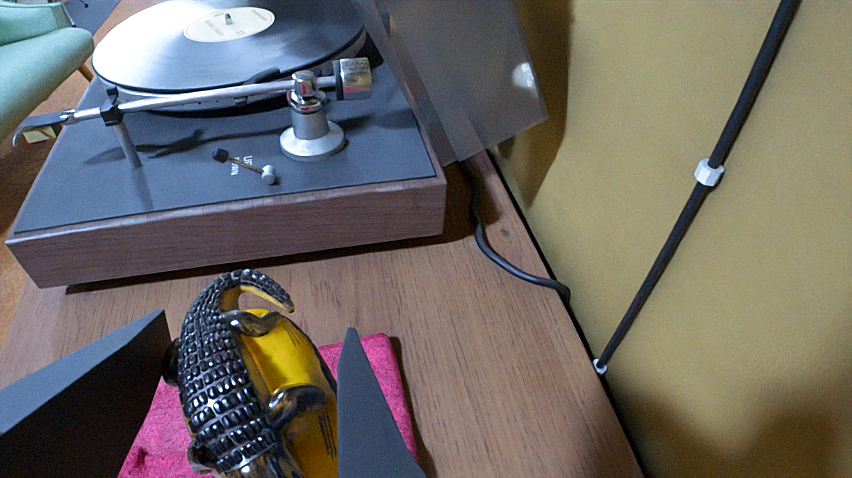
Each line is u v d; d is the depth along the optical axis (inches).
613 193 12.56
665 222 10.57
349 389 3.08
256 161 14.92
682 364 10.51
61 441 2.65
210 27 19.00
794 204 7.04
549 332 14.57
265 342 3.76
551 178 16.14
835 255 6.36
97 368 2.97
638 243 11.74
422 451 11.97
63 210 13.20
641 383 12.28
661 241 10.81
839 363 6.40
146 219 13.15
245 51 17.31
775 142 7.23
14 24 66.47
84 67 76.60
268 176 13.80
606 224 13.13
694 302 9.90
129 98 15.91
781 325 7.58
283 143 15.13
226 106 16.10
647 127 10.69
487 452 11.99
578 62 13.20
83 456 2.86
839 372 6.41
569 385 13.35
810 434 7.00
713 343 9.41
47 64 63.94
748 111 7.70
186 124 16.36
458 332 14.49
